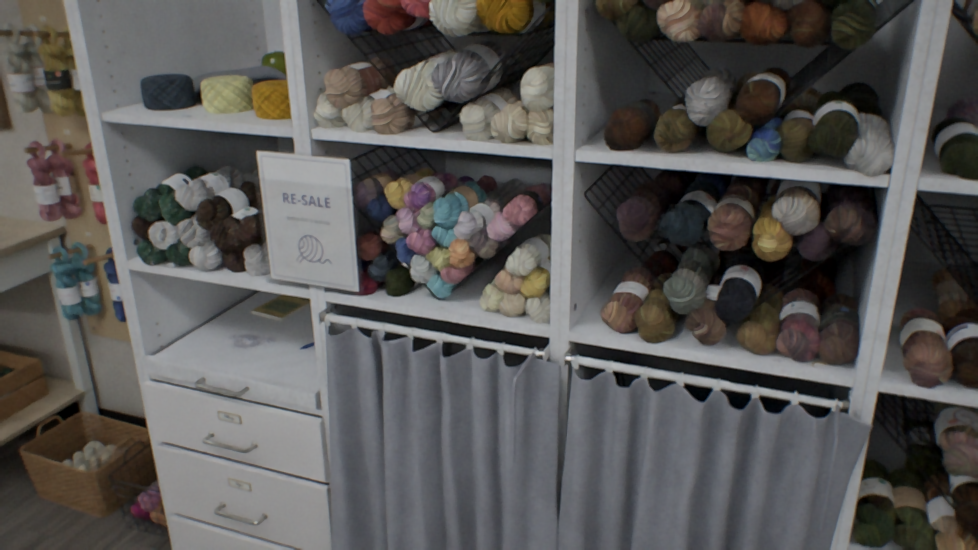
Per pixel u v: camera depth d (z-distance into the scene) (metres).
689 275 1.508
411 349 1.627
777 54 1.842
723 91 1.366
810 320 1.478
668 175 1.672
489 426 1.650
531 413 1.625
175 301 2.114
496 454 1.699
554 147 1.448
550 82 1.435
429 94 1.503
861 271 1.584
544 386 1.598
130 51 1.872
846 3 1.218
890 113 1.432
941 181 1.244
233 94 1.776
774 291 1.589
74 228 2.893
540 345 2.345
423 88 1.498
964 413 1.468
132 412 3.170
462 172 2.239
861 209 1.335
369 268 1.719
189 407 2.020
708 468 1.526
